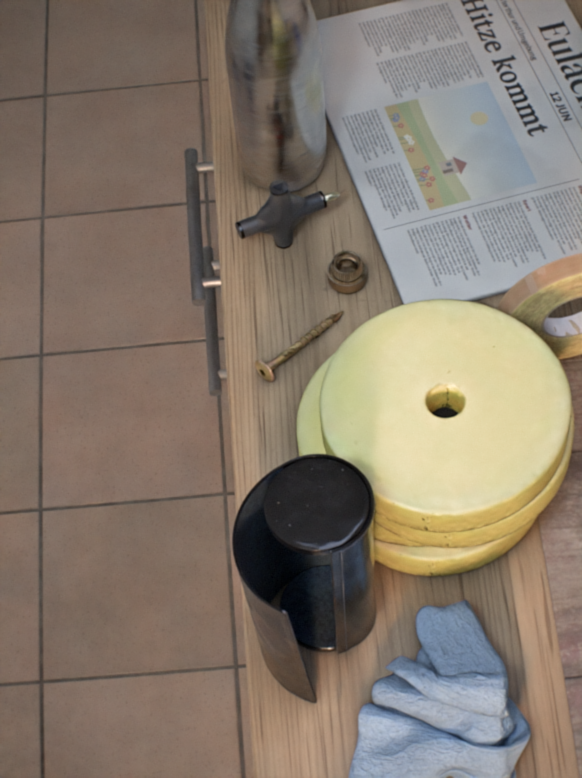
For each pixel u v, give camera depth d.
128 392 2.212
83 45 2.562
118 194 2.395
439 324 1.033
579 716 1.012
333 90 1.293
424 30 1.324
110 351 2.249
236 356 1.171
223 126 1.287
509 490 0.967
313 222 1.231
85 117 2.480
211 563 2.070
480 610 1.057
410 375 1.014
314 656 1.046
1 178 2.425
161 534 2.095
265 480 0.932
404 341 1.028
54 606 2.048
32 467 2.157
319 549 0.905
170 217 2.367
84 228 2.365
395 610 1.060
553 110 1.271
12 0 2.627
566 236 1.205
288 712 1.027
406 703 0.989
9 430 2.190
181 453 2.157
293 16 1.091
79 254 2.340
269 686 1.037
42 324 2.281
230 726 1.952
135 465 2.151
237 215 1.239
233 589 2.050
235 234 1.229
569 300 1.088
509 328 1.027
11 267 2.335
